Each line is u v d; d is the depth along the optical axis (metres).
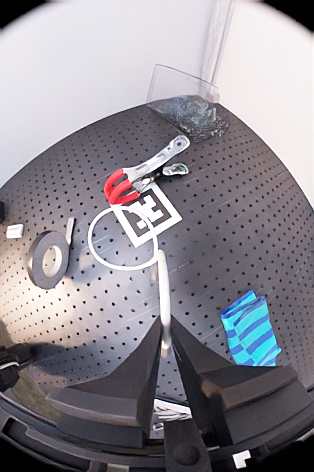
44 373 0.189
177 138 0.214
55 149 0.332
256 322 0.217
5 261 0.256
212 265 0.254
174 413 0.166
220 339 0.219
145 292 0.245
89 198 0.288
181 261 0.257
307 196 0.286
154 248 0.255
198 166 0.303
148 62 0.230
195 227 0.271
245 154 0.317
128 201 0.277
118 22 0.098
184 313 0.235
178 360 0.067
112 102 0.319
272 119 0.259
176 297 0.242
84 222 0.276
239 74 0.231
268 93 0.210
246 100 0.286
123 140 0.326
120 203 0.269
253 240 0.263
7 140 0.220
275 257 0.253
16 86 0.126
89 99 0.274
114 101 0.319
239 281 0.245
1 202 0.284
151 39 0.161
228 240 0.264
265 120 0.282
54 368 0.197
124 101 0.334
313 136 0.179
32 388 0.654
